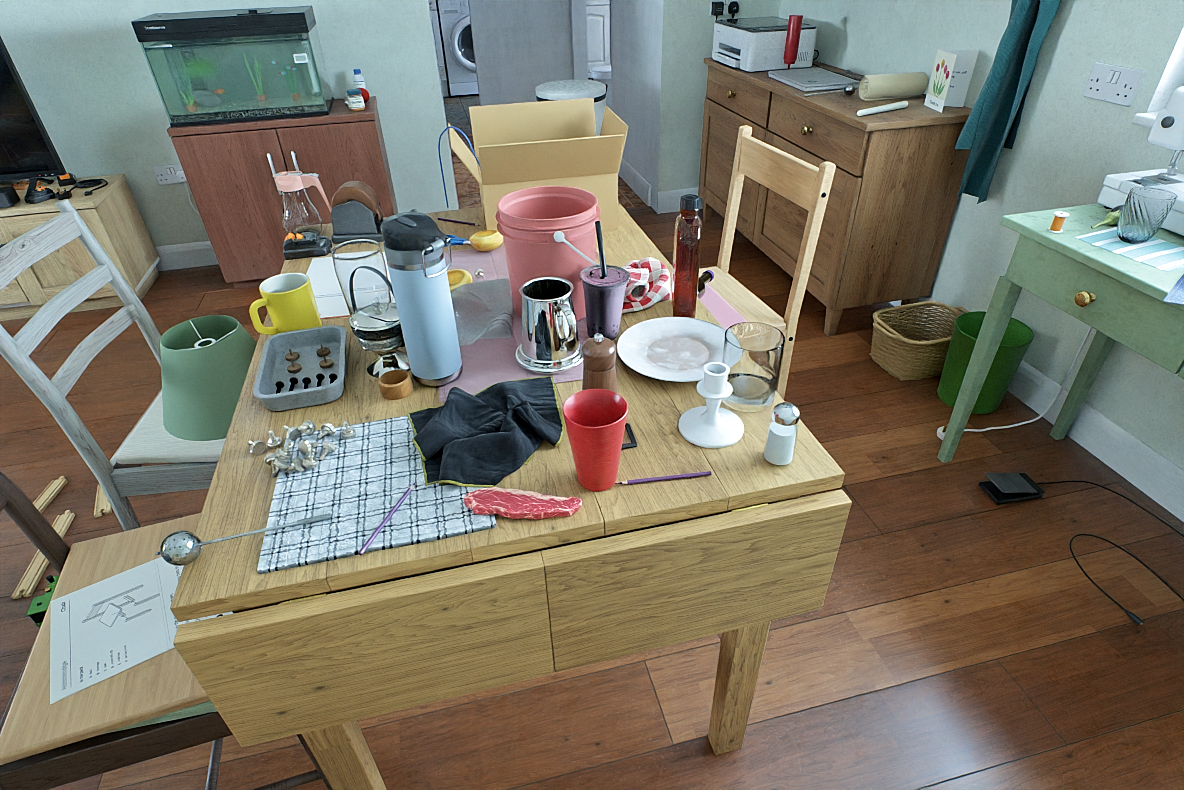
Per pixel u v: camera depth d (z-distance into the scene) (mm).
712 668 1442
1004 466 1943
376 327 997
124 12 2675
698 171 3645
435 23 6027
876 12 2601
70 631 1013
